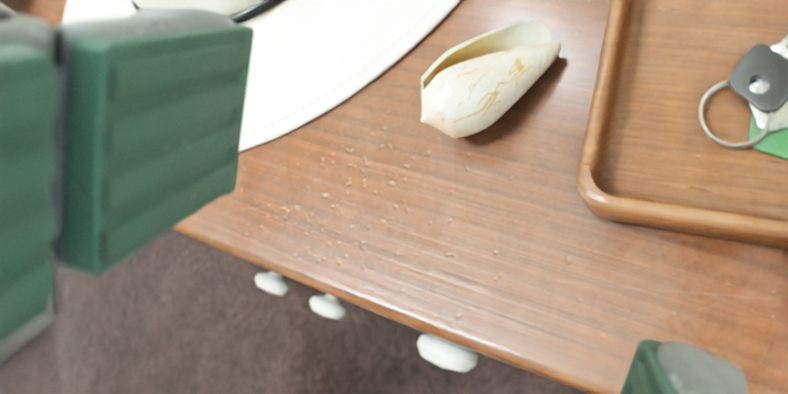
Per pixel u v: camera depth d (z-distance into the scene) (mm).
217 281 1340
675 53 243
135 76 52
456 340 250
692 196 224
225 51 68
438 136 280
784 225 194
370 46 307
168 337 1347
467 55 271
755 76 222
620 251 234
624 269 231
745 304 209
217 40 67
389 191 281
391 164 285
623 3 244
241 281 1315
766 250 212
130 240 57
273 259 294
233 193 316
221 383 1256
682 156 230
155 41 55
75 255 54
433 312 256
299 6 334
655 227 225
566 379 228
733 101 228
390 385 1116
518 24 266
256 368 1235
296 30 329
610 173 238
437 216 268
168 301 1378
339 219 287
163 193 63
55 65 51
